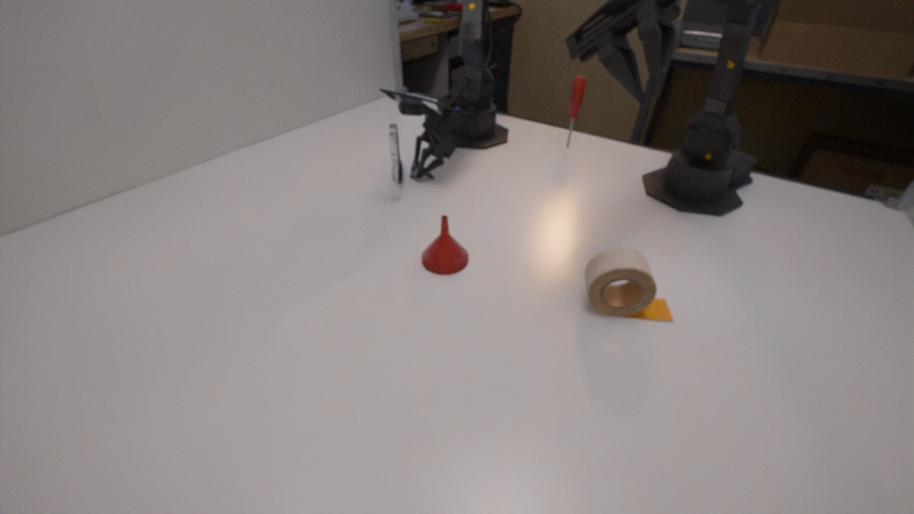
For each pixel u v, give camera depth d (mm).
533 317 605
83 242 719
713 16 2140
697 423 477
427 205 851
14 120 692
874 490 423
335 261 696
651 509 403
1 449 431
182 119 911
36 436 443
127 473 416
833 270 715
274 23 1013
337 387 502
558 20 2603
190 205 825
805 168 2013
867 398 510
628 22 465
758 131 2363
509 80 2984
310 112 1193
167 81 862
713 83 775
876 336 594
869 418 488
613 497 410
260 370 518
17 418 459
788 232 808
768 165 2425
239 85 992
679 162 867
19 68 677
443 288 650
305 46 1106
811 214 866
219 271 667
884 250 768
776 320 614
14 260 675
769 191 944
